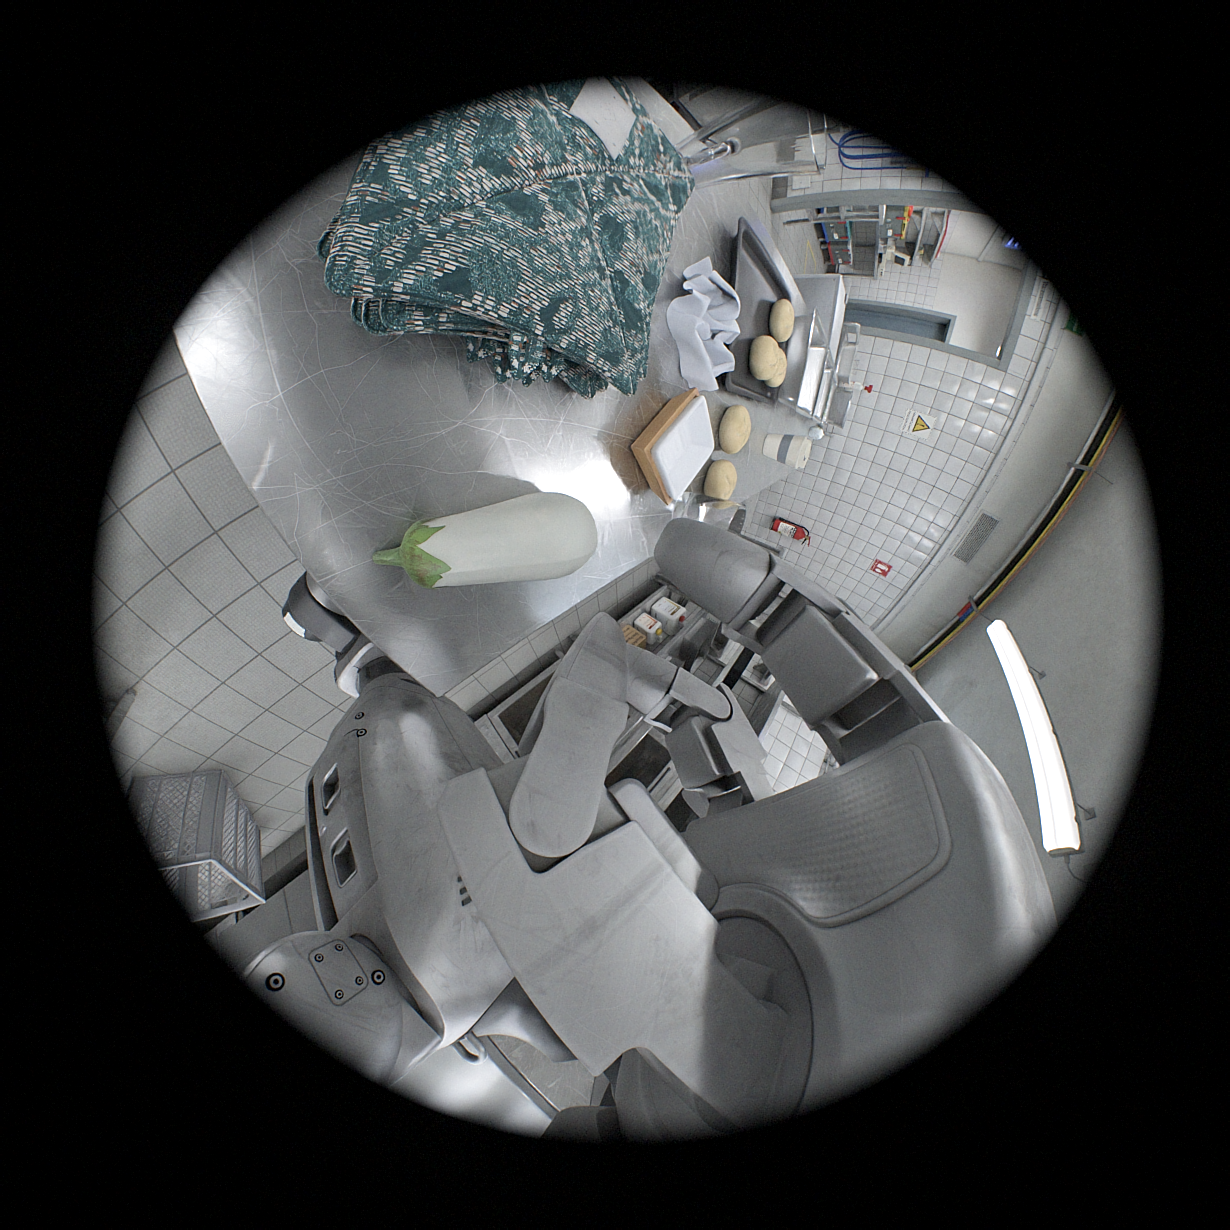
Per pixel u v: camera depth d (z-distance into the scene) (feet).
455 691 3.912
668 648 5.443
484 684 4.404
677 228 0.368
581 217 0.179
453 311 0.208
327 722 2.174
